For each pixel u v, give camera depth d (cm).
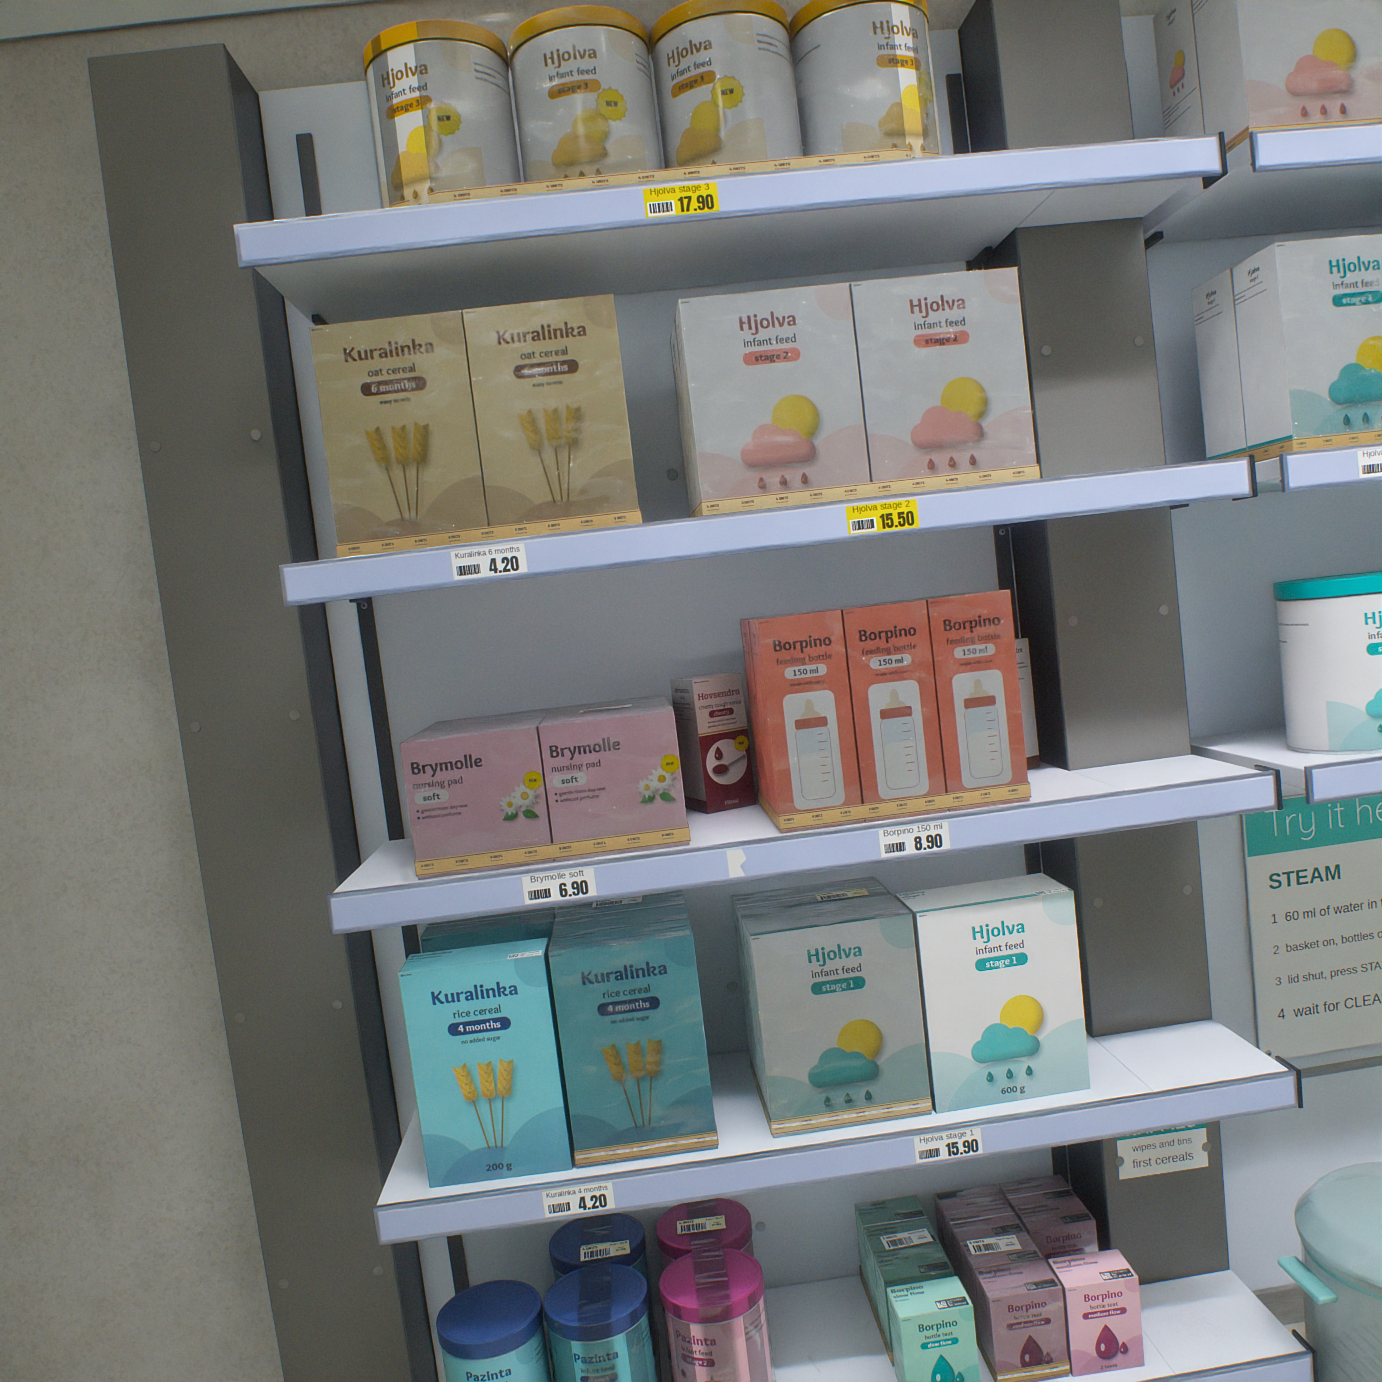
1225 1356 106.5
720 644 122.5
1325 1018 129.1
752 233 103.7
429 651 120.6
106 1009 122.7
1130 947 116.9
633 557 95.9
